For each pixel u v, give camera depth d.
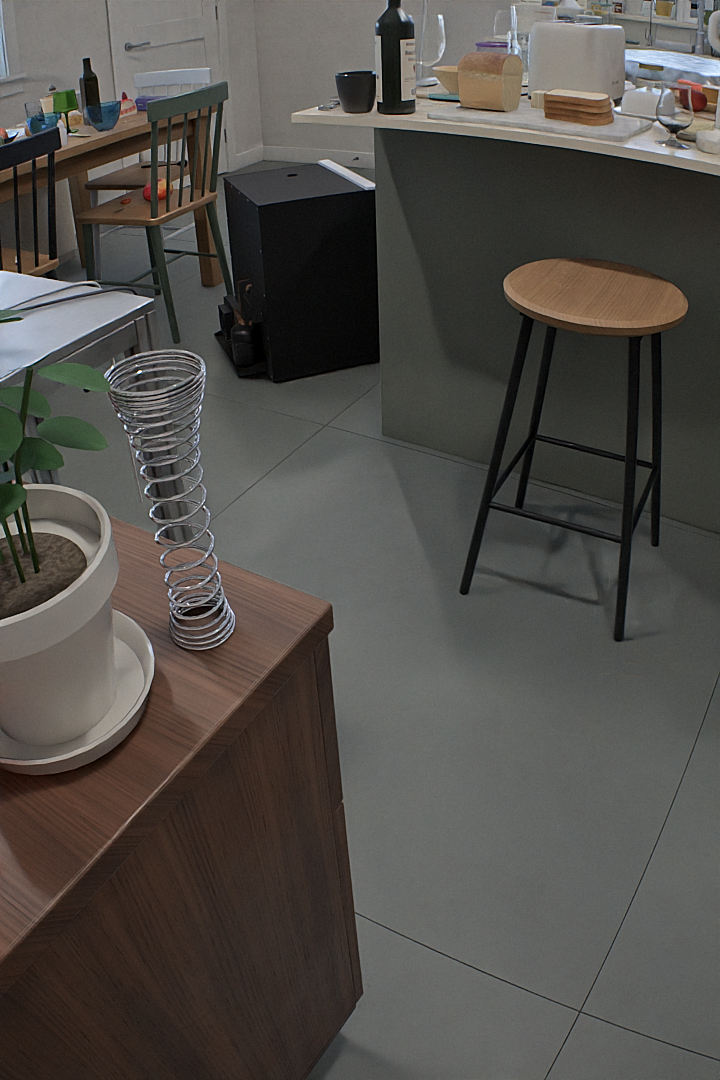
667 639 1.662
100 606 0.414
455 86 1.710
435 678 1.606
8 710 0.424
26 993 0.374
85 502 0.452
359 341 2.609
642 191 1.587
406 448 2.263
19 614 0.376
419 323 2.056
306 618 0.543
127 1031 0.476
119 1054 0.474
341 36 4.482
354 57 4.529
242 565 1.890
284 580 1.846
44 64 3.513
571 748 1.456
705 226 1.557
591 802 1.360
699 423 1.808
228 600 0.558
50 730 0.443
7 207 3.296
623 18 3.622
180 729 0.470
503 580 1.827
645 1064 0.976
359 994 0.945
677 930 1.149
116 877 0.425
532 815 1.347
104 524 0.431
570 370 1.912
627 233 1.657
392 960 1.145
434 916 1.203
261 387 2.570
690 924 1.155
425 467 2.187
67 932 0.396
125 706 0.477
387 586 1.822
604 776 1.402
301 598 0.558
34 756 0.446
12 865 0.392
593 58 1.525
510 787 1.395
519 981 1.106
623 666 1.609
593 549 1.902
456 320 1.997
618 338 1.804
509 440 2.110
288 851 0.619
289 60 4.740
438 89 1.822
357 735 1.499
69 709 0.439
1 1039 0.361
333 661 1.649
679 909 1.179
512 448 2.118
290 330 2.497
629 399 1.430
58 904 0.378
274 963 0.664
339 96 1.517
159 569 0.585
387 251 1.986
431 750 1.467
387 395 2.231
